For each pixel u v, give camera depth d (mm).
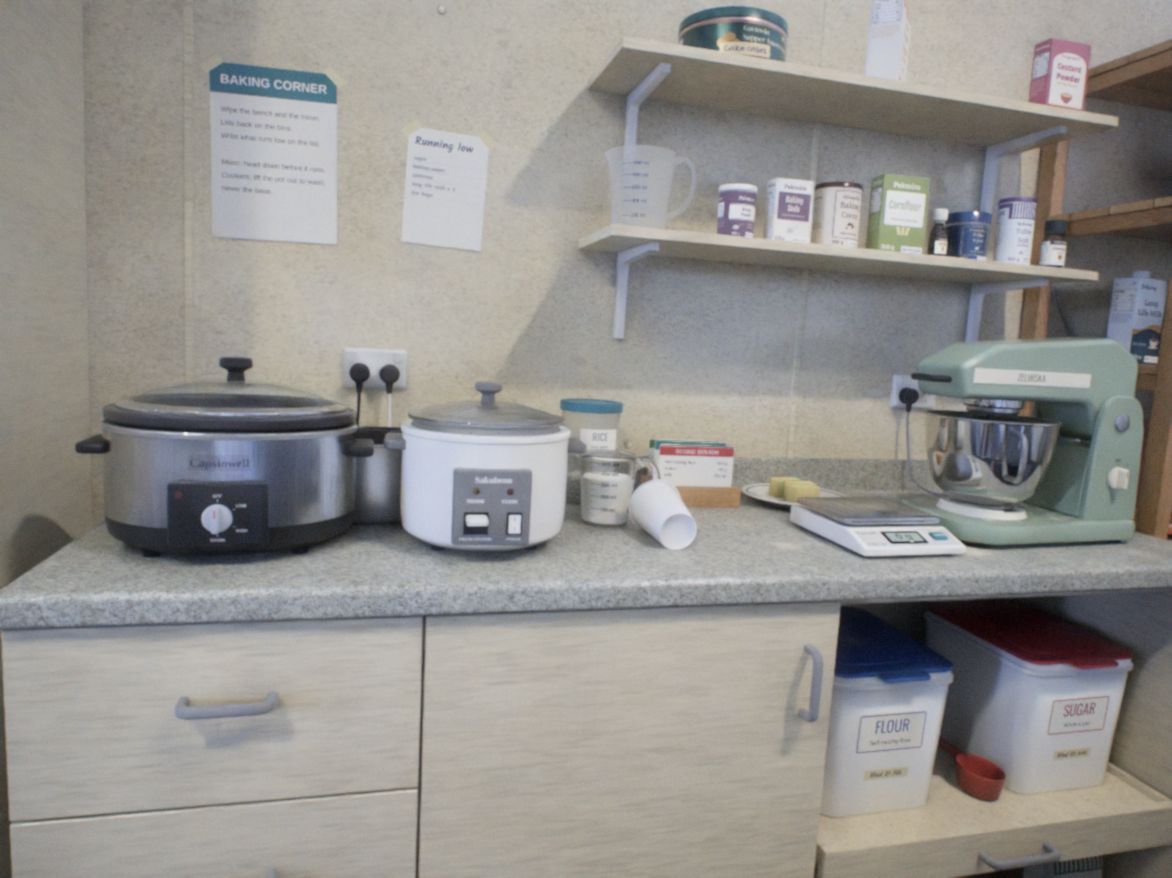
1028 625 1514
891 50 1409
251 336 1406
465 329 1499
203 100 1337
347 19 1377
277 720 930
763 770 1111
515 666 996
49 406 1190
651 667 1045
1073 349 1322
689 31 1372
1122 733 1481
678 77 1390
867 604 1790
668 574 1042
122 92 1305
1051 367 1316
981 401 1337
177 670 894
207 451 944
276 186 1382
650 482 1250
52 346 1196
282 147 1376
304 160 1388
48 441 1190
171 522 931
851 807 1290
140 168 1326
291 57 1362
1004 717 1401
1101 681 1382
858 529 1216
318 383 1445
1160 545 1378
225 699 911
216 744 916
